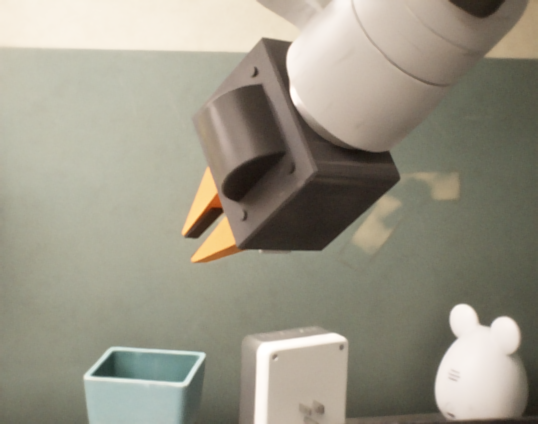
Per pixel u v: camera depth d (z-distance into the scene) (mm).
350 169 621
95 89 1081
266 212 633
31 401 1117
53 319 1109
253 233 641
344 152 626
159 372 1085
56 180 1087
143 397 1004
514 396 1116
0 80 1060
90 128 1086
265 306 1157
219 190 664
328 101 597
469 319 1148
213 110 636
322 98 598
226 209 659
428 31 559
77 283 1108
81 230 1101
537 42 1179
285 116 624
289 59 617
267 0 626
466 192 1188
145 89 1093
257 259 1147
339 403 1043
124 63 1084
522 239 1212
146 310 1129
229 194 641
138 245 1116
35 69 1065
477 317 1215
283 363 1006
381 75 580
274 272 1154
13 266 1091
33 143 1076
